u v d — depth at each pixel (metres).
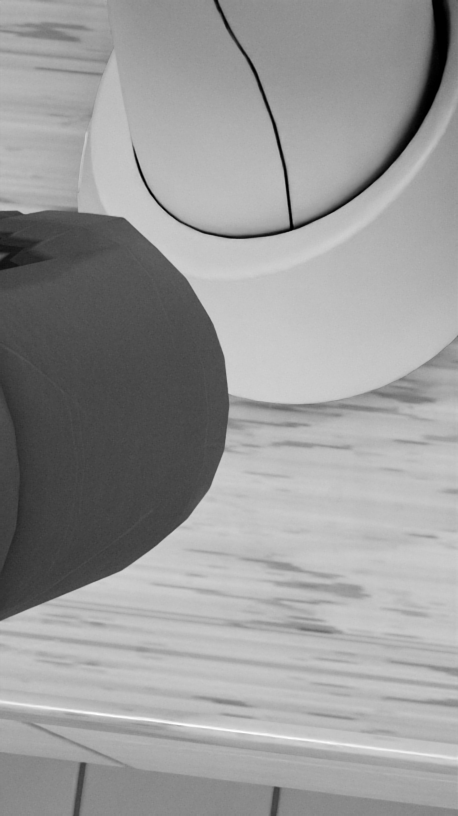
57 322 0.089
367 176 0.288
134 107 0.283
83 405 0.089
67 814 1.192
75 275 0.092
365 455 0.346
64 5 0.363
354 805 1.183
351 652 0.340
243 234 0.303
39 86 0.361
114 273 0.094
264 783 0.911
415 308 0.328
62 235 0.096
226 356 0.335
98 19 0.363
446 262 0.323
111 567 0.096
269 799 1.187
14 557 0.088
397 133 0.284
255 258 0.299
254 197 0.288
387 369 0.340
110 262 0.094
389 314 0.324
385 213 0.288
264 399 0.343
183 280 0.098
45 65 0.362
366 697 0.339
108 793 1.192
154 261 0.097
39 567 0.089
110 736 0.688
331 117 0.266
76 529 0.090
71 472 0.088
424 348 0.340
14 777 1.197
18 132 0.360
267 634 0.342
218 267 0.303
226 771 0.839
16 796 1.195
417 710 0.338
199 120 0.267
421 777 0.693
